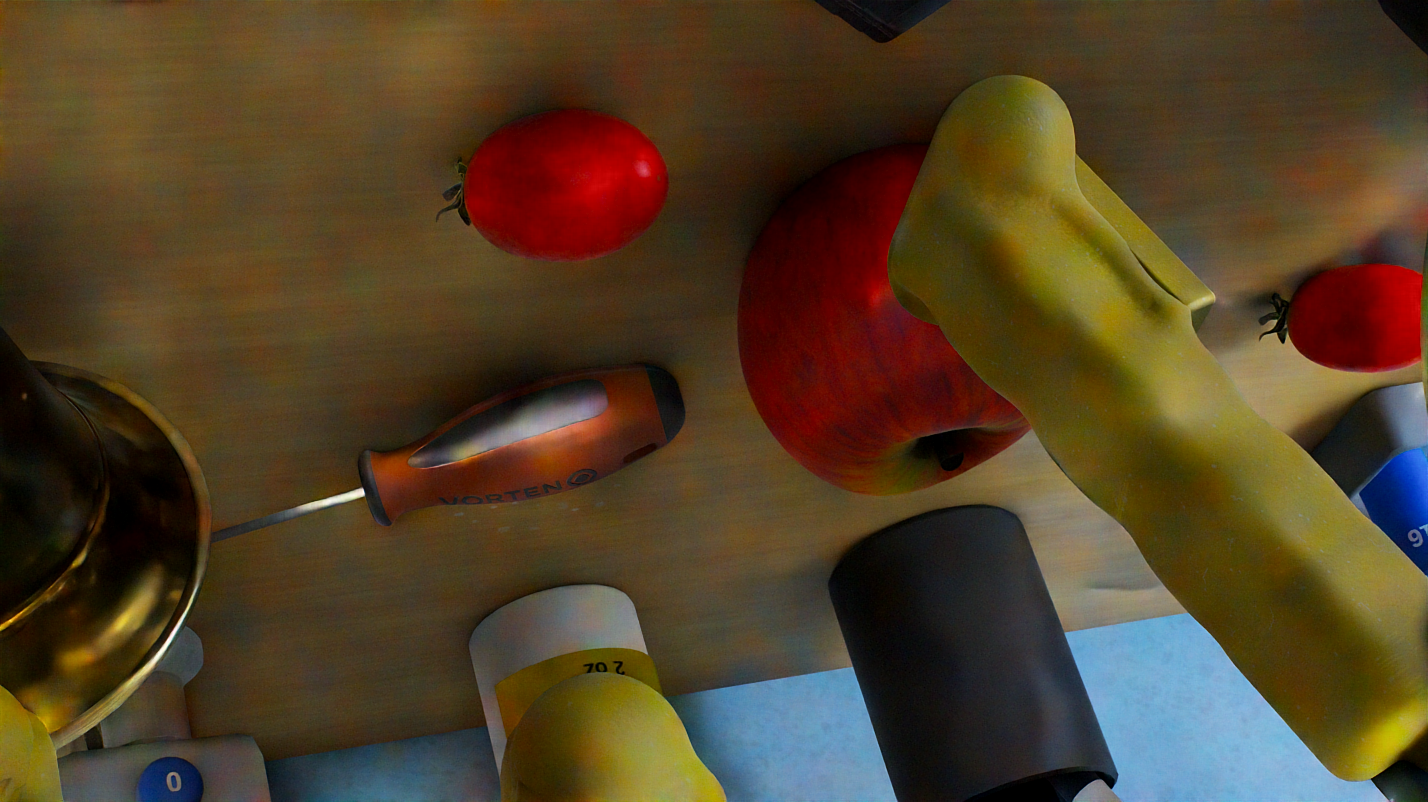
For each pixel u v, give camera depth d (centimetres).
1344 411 64.2
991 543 61.6
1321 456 65.6
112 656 37.0
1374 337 53.2
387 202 41.0
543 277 44.9
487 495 47.6
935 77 42.6
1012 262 25.1
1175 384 24.2
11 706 21.1
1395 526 65.2
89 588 36.8
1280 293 55.8
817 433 42.3
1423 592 22.9
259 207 40.0
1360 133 49.5
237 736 53.3
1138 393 24.0
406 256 42.8
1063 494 63.6
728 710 71.3
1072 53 43.2
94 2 34.0
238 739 53.2
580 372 48.1
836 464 42.9
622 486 54.7
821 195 42.6
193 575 38.3
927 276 26.3
